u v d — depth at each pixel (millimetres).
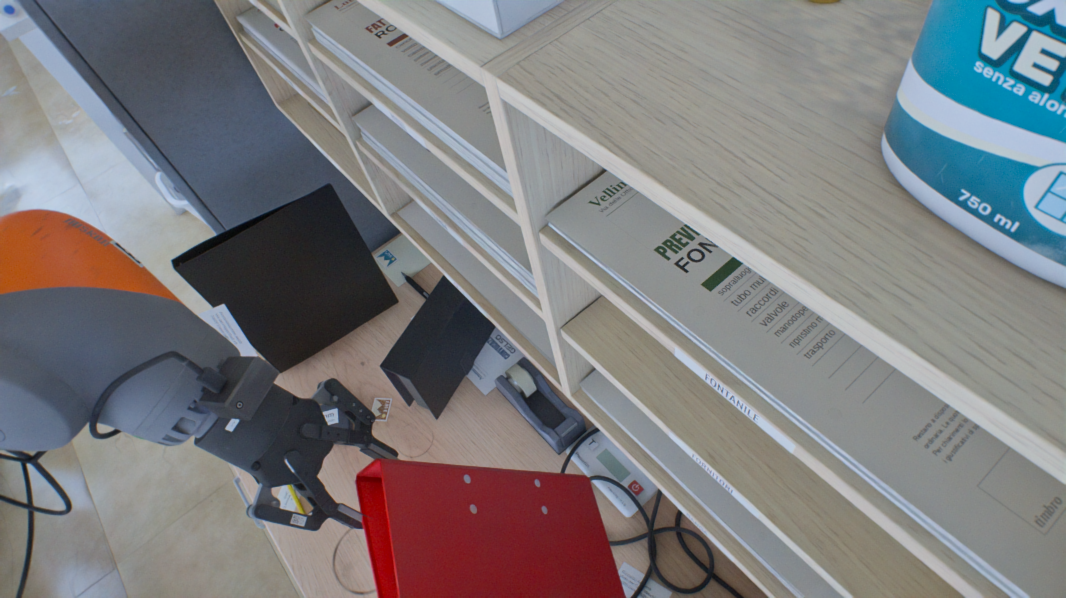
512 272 518
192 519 1888
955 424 276
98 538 1900
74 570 1853
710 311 328
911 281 202
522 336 623
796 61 270
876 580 356
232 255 881
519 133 330
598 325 482
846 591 356
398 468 585
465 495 627
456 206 536
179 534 1867
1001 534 249
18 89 3524
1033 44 157
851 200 224
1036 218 181
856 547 368
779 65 271
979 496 258
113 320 447
